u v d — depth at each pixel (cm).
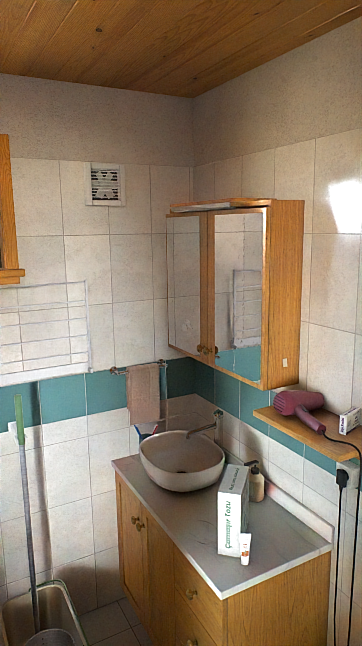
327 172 147.9
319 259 154.7
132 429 225.4
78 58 162.2
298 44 152.5
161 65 170.4
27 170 184.8
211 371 222.8
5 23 133.8
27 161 184.3
